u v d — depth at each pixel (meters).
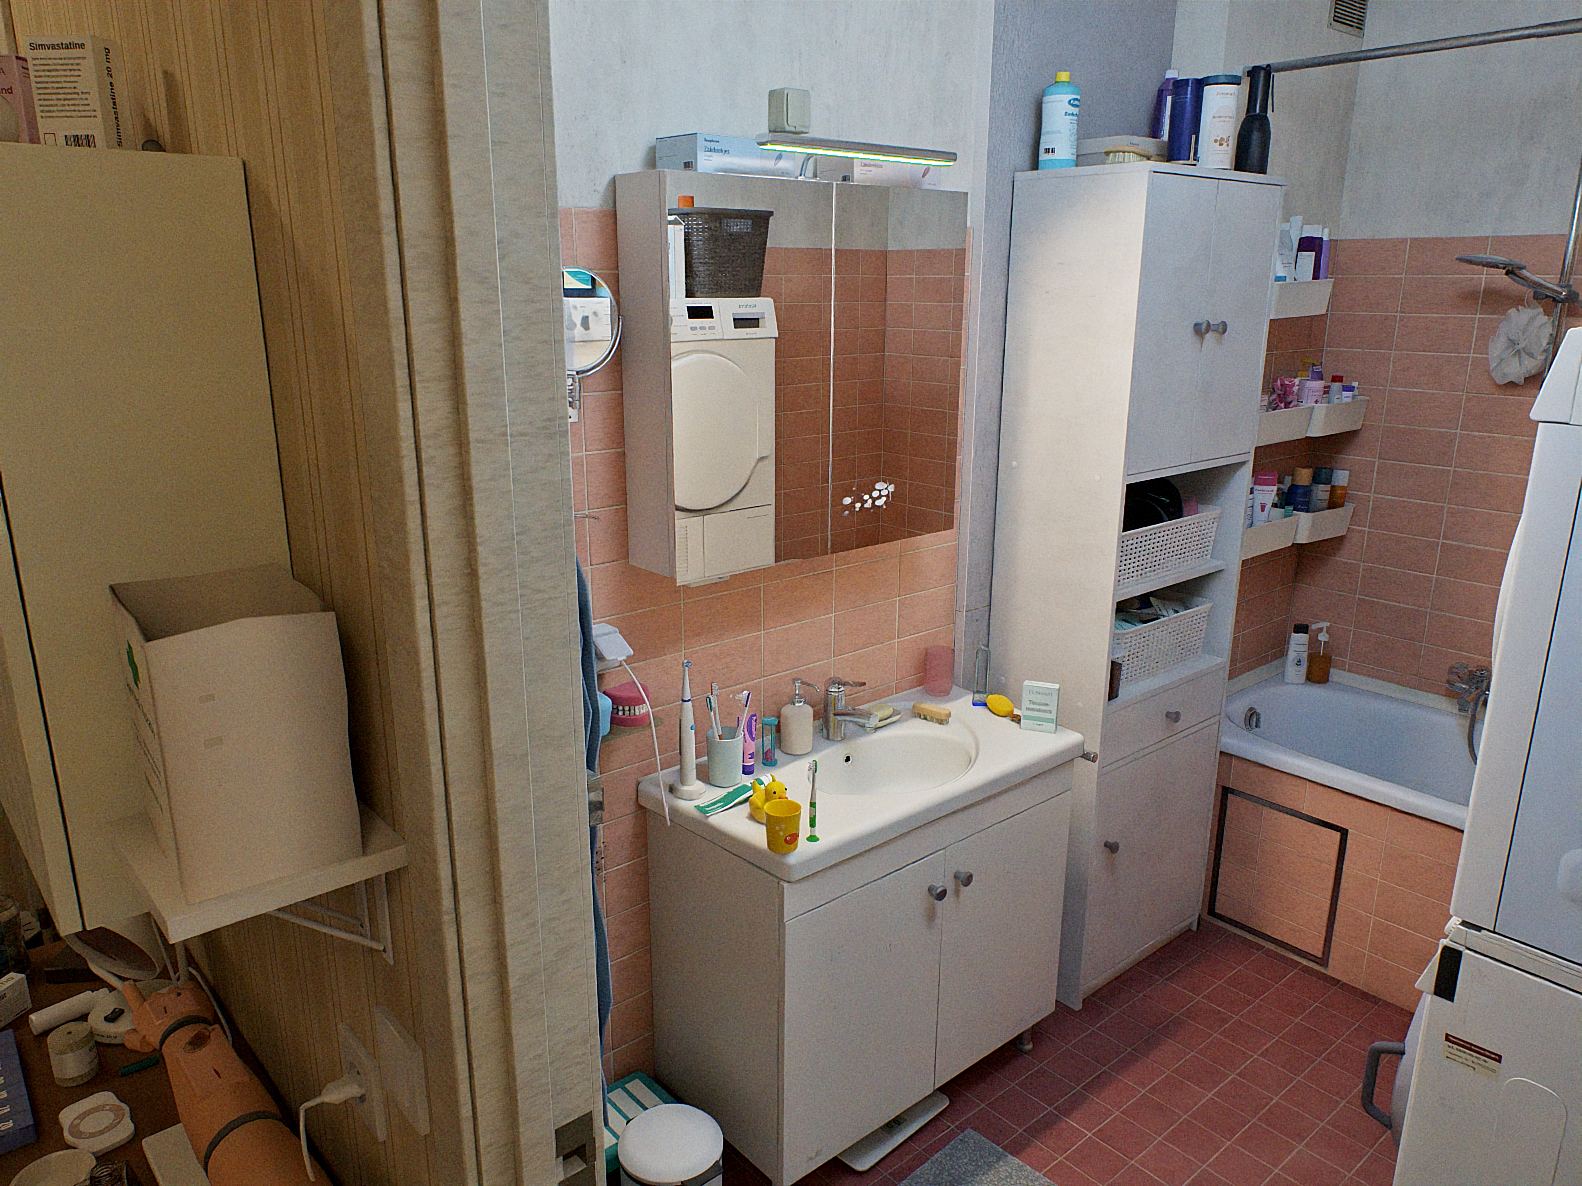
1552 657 1.495
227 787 0.784
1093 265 2.418
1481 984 1.636
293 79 0.776
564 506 0.806
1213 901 3.193
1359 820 2.837
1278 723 3.453
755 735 2.285
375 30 0.658
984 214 2.502
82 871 0.909
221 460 0.912
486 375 0.730
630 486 2.057
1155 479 2.820
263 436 0.929
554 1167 0.908
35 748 0.869
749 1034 2.115
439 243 0.705
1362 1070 2.614
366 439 0.759
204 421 0.898
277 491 0.945
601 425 2.010
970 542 2.711
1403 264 3.164
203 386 0.893
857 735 2.489
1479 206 3.007
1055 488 2.594
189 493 0.902
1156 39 2.774
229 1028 1.493
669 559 2.006
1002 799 2.324
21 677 0.853
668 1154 1.992
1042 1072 2.604
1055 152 2.469
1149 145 2.532
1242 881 3.115
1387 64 3.113
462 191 0.695
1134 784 2.772
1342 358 3.333
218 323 0.890
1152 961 3.029
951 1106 2.497
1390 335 3.222
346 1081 1.063
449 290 0.715
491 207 0.709
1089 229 2.410
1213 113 2.456
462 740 0.787
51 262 0.812
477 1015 0.844
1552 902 1.547
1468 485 3.137
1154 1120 2.456
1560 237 2.877
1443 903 2.718
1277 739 3.459
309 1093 1.262
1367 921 2.867
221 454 0.911
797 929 1.994
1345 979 2.939
